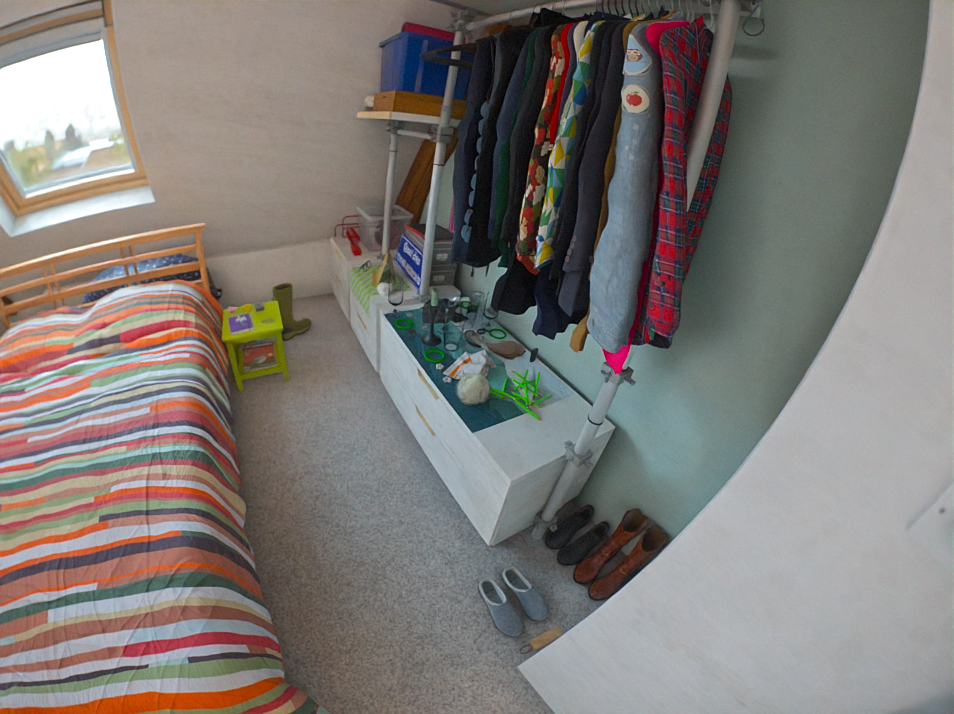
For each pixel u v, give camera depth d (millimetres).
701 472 1089
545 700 864
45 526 446
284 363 1901
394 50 1217
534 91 731
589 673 640
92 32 565
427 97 1360
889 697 142
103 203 1295
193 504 759
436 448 1476
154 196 1465
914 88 357
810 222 693
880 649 177
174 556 598
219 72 1077
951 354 154
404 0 1158
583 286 810
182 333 1278
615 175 624
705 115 593
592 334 783
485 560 1331
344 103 1613
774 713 274
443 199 2134
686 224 591
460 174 1047
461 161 1019
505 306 1060
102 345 1055
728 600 359
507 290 1035
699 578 398
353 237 2533
